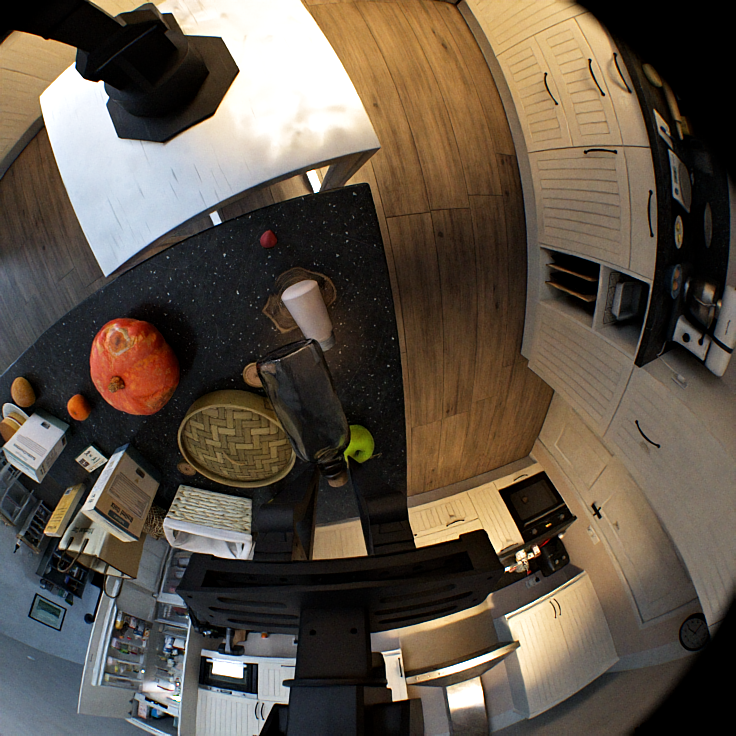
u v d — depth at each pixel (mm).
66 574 2485
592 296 755
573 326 860
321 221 330
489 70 437
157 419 528
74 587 2560
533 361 1272
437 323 1359
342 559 104
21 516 2275
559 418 1633
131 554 666
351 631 74
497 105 583
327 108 219
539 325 1132
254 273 372
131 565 640
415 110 702
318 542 2152
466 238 1077
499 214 976
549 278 999
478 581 77
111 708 641
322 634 74
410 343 1430
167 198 281
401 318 1345
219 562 107
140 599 1719
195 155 249
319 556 2035
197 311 400
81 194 244
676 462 289
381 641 1637
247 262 361
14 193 633
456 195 951
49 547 2513
